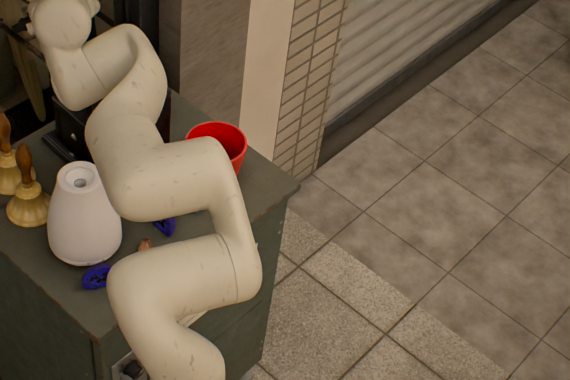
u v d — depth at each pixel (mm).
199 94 1915
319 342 2258
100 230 1407
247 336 1929
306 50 2170
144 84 1100
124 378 1564
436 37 2968
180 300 969
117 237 1456
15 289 1567
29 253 1472
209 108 1981
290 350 2234
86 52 1165
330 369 2209
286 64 2134
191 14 1726
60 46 1146
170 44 1781
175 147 1001
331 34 2222
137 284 950
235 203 997
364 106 2829
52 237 1427
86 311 1409
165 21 1750
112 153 1003
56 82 1165
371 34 2570
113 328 1397
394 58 2806
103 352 1450
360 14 2450
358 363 2229
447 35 3049
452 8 2937
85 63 1159
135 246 1503
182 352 950
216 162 998
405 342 2284
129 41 1158
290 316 2301
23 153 1419
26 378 1844
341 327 2295
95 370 1508
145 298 946
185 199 993
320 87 2349
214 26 1810
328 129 2718
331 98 2614
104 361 1472
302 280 2381
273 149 2350
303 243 2465
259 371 2185
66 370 1616
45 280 1440
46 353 1646
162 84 1131
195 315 1650
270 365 2200
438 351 2277
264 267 1775
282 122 2298
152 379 983
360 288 2383
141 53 1122
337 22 2209
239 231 994
